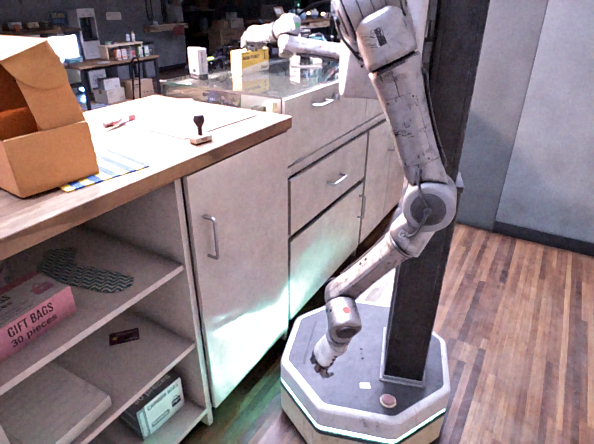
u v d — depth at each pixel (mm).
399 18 702
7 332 830
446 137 951
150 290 1061
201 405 1422
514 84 2279
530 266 2327
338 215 1997
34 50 755
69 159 859
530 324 1914
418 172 806
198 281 1182
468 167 2587
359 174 2101
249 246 1356
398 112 776
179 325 1283
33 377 1109
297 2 12128
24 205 792
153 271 1114
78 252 1193
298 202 1615
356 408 1221
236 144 1164
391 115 784
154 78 7449
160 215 1109
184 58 8535
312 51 1524
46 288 930
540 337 1840
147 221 1149
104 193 842
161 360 1215
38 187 824
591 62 2065
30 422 990
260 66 1853
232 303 1354
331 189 1851
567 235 2451
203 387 1365
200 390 1383
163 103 1460
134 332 1312
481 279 2220
